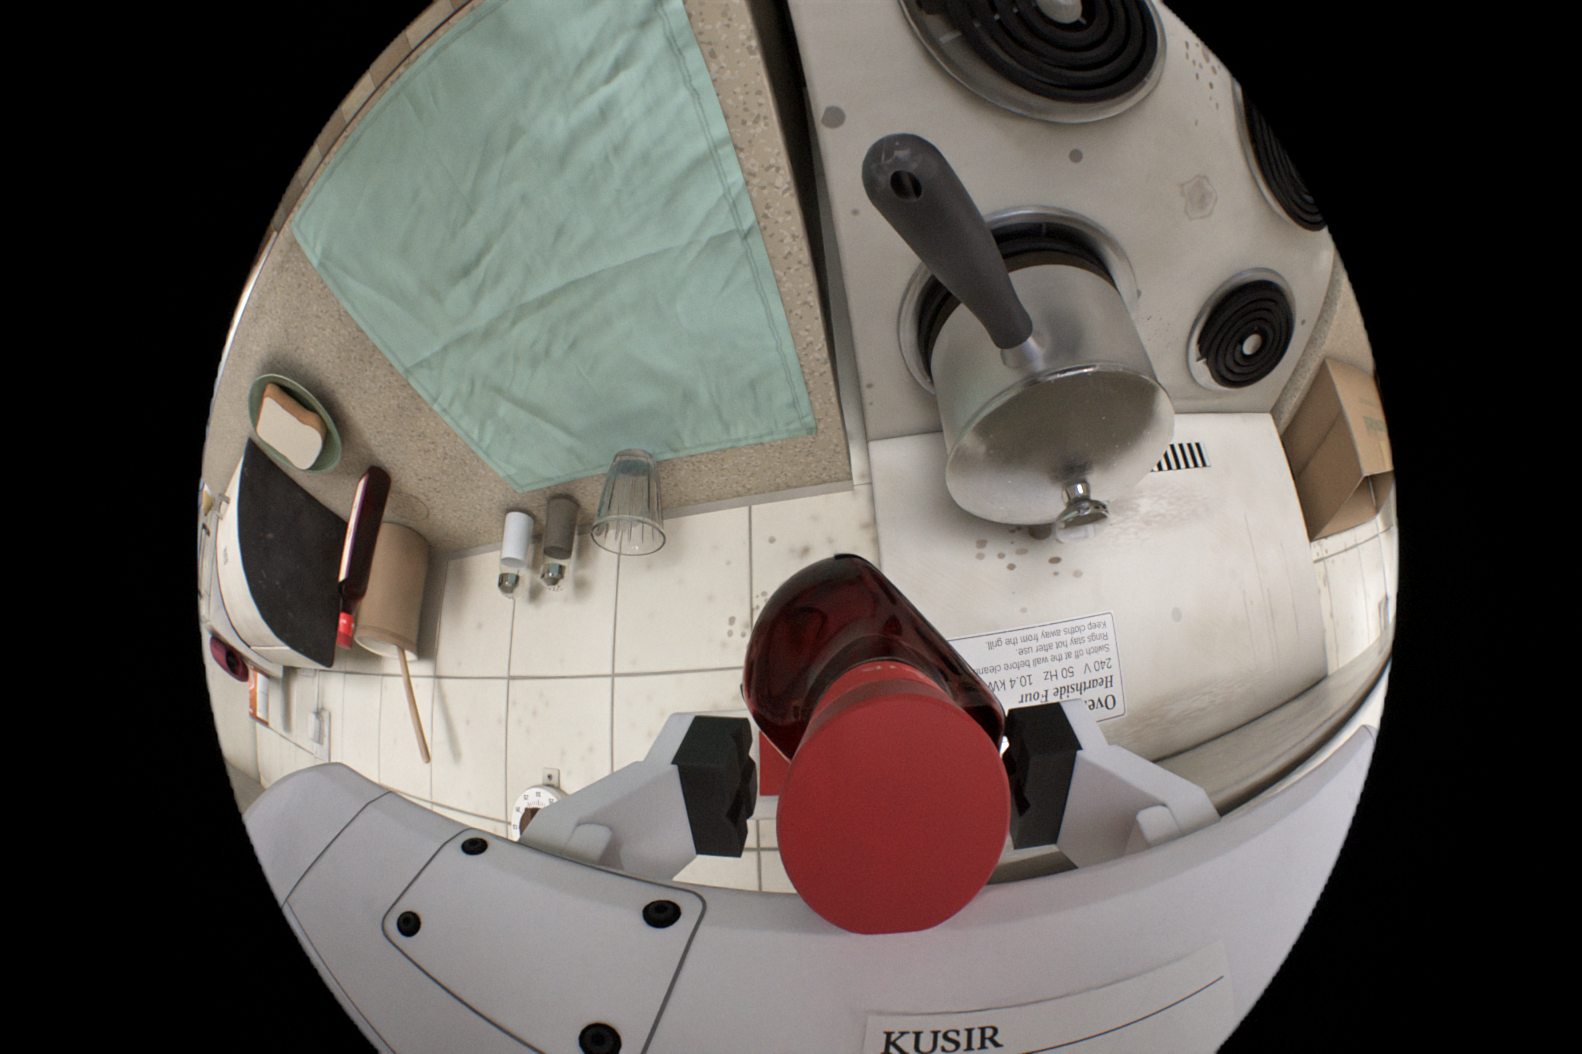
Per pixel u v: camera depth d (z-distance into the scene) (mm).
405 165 181
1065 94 187
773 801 432
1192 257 279
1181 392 427
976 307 217
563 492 533
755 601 535
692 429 460
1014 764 87
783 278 325
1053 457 293
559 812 67
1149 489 438
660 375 396
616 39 165
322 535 473
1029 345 260
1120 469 301
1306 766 80
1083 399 261
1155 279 310
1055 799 75
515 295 302
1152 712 375
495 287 291
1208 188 216
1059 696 401
